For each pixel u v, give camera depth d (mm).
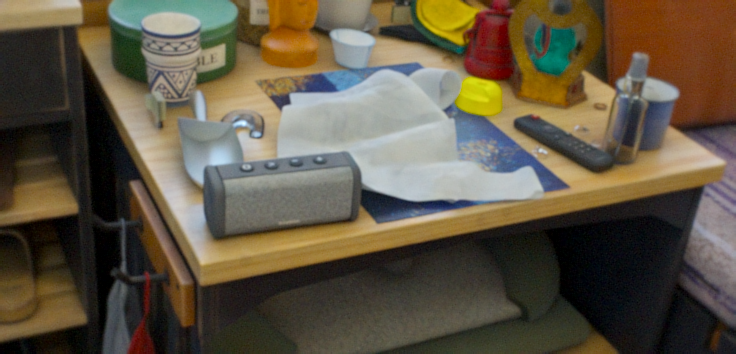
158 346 1348
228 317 1099
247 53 1522
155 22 1326
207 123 1238
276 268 1066
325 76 1467
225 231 1051
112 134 1387
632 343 1539
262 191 1042
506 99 1451
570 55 1433
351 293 1496
